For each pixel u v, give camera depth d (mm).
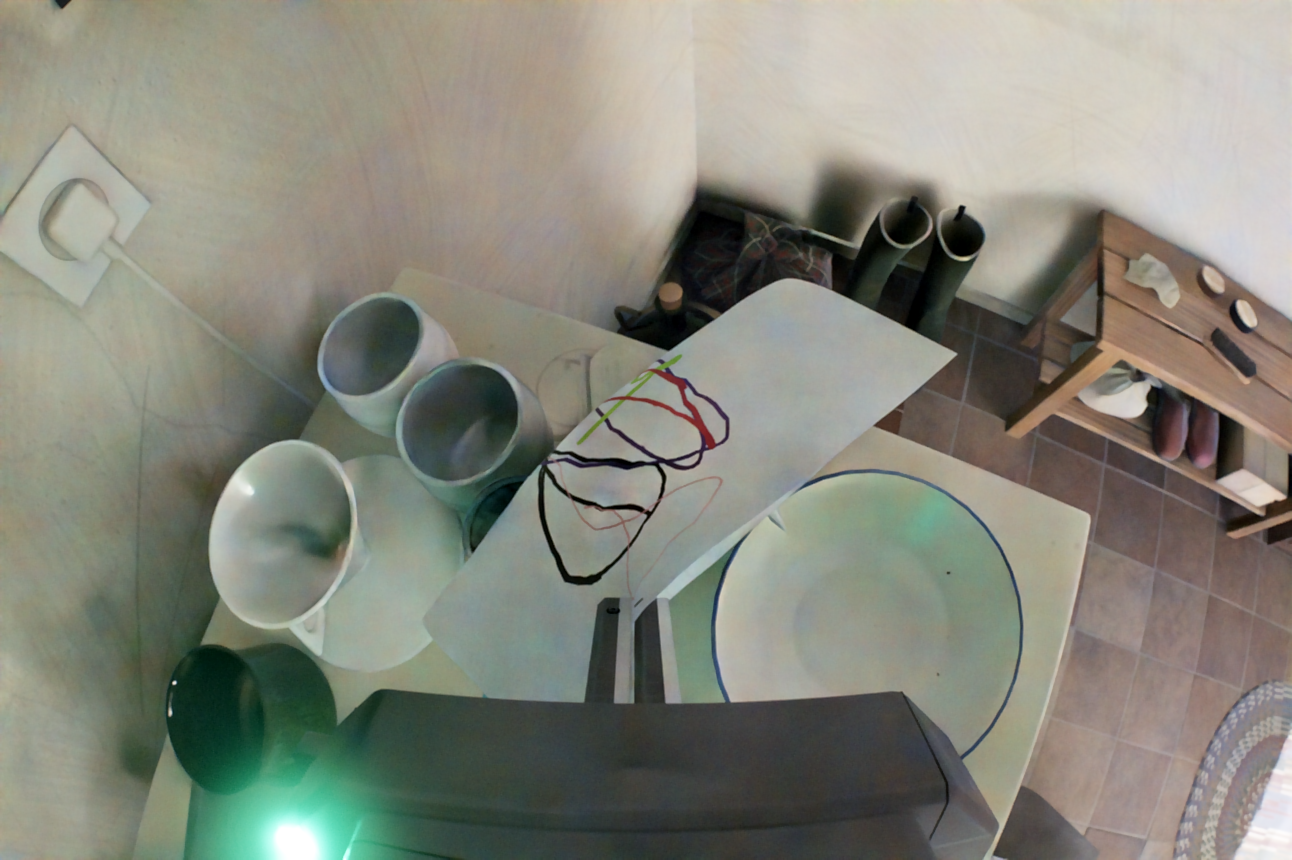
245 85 313
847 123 1045
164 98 260
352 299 513
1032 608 310
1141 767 898
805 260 1225
